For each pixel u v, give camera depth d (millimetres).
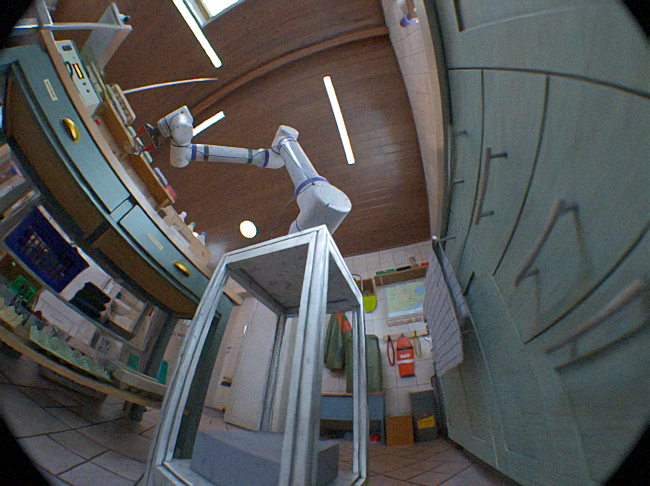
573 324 123
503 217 282
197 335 416
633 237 53
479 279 413
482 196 290
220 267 587
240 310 3191
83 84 287
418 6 233
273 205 2954
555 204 127
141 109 2081
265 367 1623
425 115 1737
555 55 78
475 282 452
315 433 205
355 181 2635
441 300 518
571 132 103
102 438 206
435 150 1798
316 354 292
